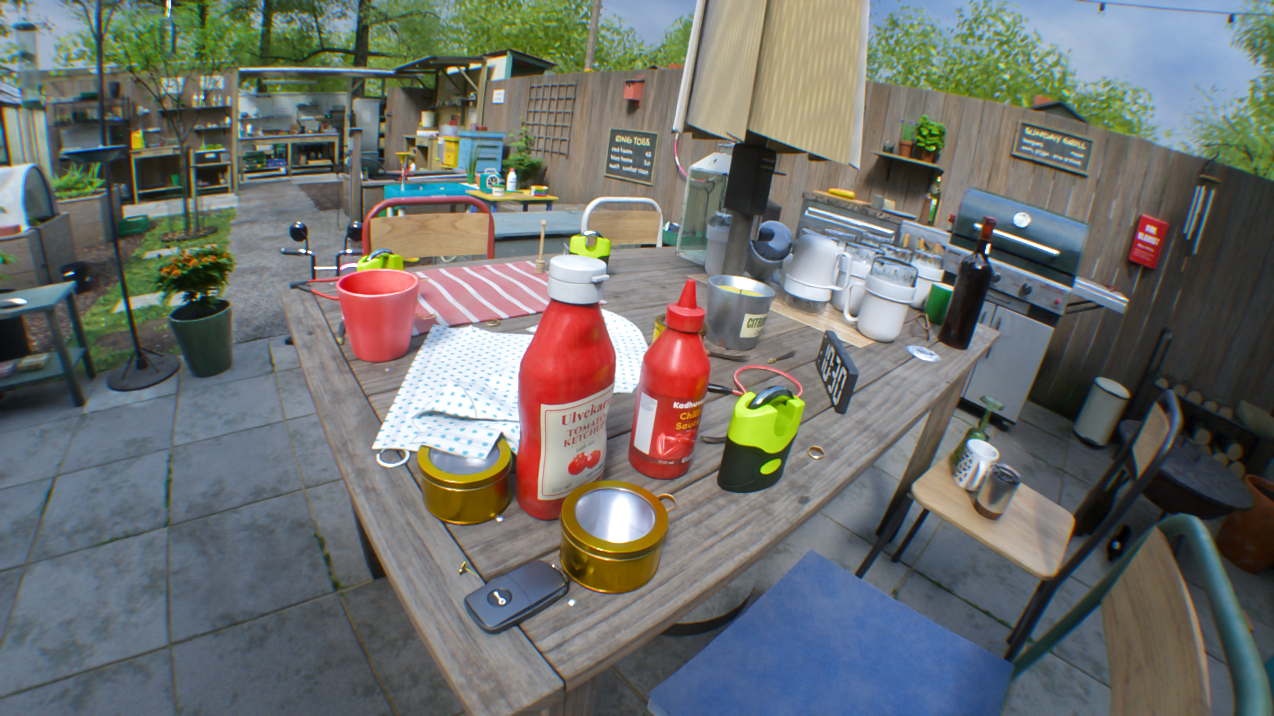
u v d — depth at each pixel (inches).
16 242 69.19
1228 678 32.50
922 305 49.38
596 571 12.87
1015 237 78.95
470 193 148.04
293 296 29.65
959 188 113.52
